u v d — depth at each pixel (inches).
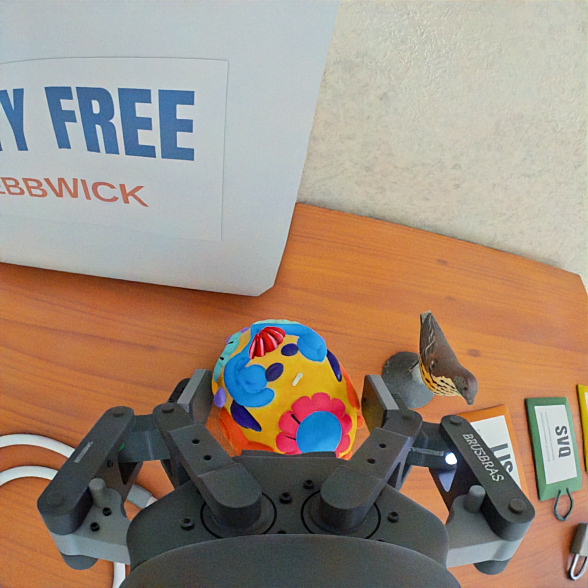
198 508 3.05
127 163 5.68
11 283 8.83
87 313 9.00
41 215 6.70
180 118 5.07
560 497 8.66
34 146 5.16
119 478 3.85
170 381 8.60
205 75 4.54
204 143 5.49
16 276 8.99
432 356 8.26
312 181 13.03
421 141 11.04
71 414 7.50
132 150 5.46
